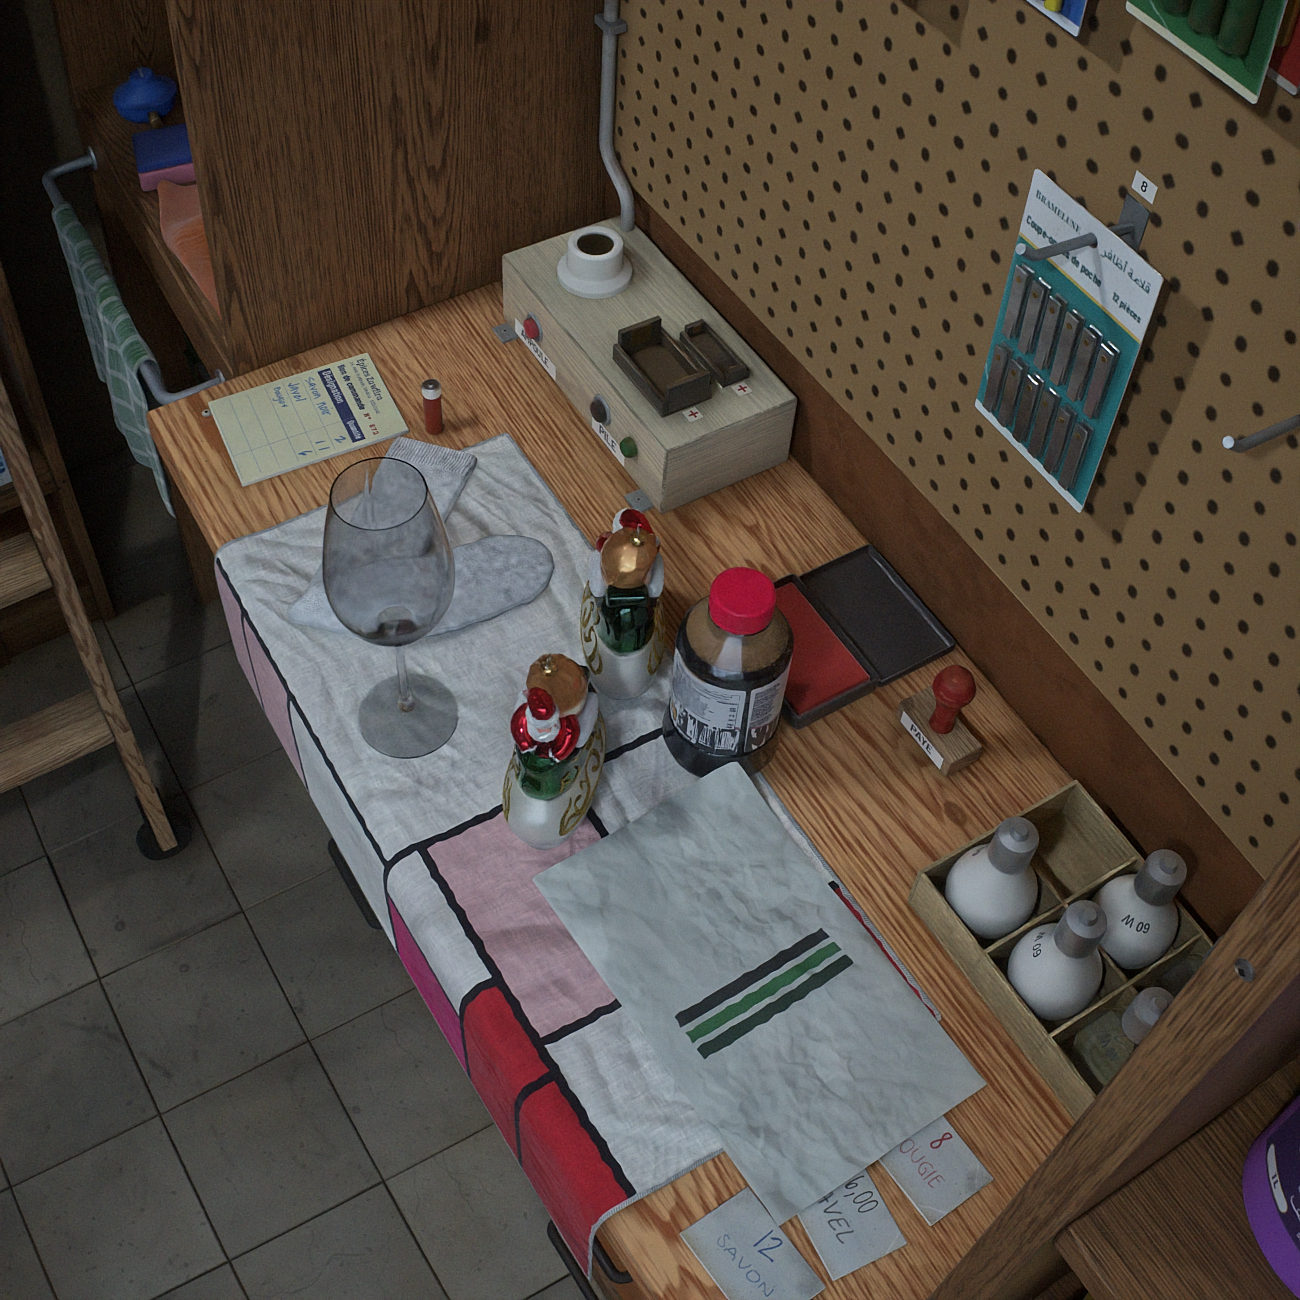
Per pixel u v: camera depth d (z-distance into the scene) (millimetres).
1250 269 731
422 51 1124
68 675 2108
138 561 2235
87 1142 1720
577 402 1245
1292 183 684
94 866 1936
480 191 1261
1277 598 811
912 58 890
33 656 2123
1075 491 888
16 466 1413
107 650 2137
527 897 993
